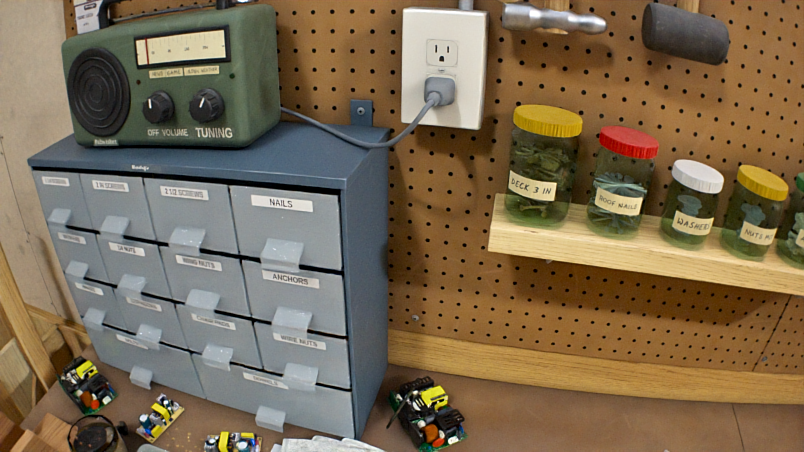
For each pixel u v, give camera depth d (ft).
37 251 3.293
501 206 1.922
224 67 1.572
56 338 3.383
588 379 2.452
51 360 3.200
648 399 2.421
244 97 1.645
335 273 2.165
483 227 2.136
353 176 1.609
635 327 2.202
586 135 1.812
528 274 2.201
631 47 1.583
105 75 1.662
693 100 1.608
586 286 2.157
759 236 1.512
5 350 3.194
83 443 1.789
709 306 2.036
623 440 2.196
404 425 2.321
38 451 1.593
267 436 2.257
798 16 1.260
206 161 1.694
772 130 1.546
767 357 2.082
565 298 2.217
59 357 3.419
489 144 1.937
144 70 1.629
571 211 1.901
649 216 1.887
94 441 1.802
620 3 1.507
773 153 1.591
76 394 2.258
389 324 2.550
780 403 2.223
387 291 2.419
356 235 1.763
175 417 2.291
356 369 2.017
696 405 2.338
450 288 2.342
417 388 2.444
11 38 2.290
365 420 2.318
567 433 2.270
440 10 1.588
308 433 2.289
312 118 2.060
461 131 1.938
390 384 2.592
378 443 2.251
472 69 1.654
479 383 2.596
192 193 1.711
